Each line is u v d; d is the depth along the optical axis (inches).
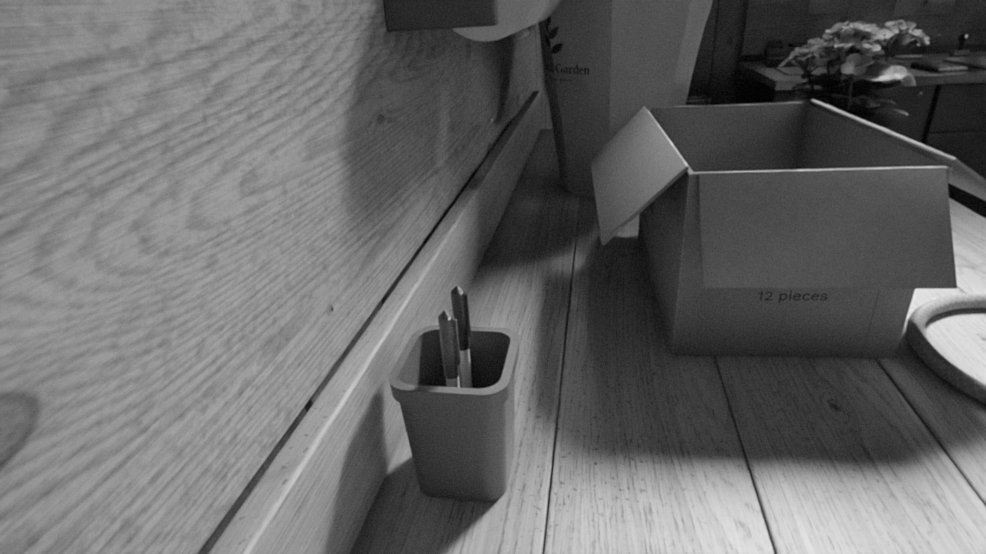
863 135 22.42
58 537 7.46
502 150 36.44
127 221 8.43
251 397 11.61
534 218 36.08
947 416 17.75
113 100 8.14
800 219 17.72
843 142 24.05
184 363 9.68
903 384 19.26
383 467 16.69
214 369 10.45
